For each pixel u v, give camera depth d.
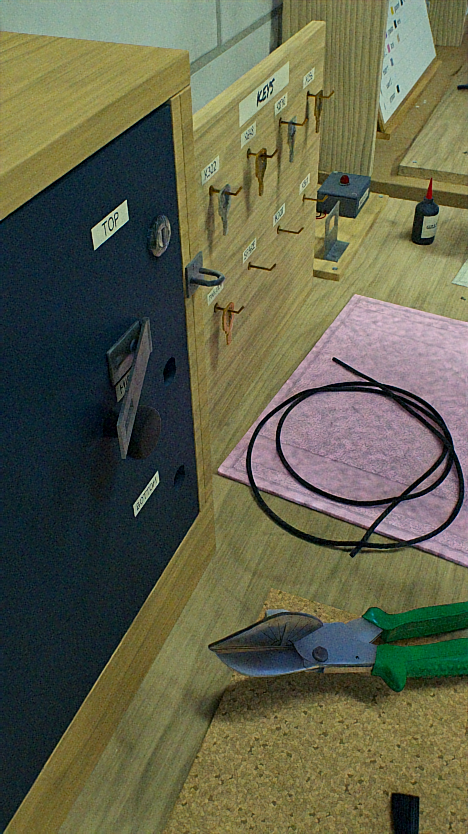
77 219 0.357
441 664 0.562
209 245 0.658
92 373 0.404
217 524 0.708
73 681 0.474
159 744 0.553
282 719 0.559
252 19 1.119
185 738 0.556
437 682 0.578
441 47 1.789
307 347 0.912
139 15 0.844
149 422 0.421
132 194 0.397
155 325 0.460
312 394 0.836
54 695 0.454
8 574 0.376
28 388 0.353
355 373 0.859
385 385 0.841
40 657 0.427
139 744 0.553
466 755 0.536
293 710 0.564
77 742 0.502
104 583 0.481
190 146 0.445
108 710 0.539
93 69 0.394
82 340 0.387
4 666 0.393
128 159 0.385
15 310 0.330
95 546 0.457
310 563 0.671
